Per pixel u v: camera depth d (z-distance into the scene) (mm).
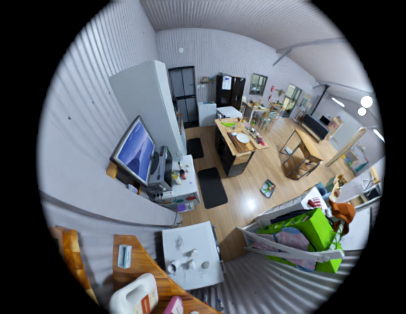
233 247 1190
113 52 336
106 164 435
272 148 2757
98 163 358
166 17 777
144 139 797
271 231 630
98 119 363
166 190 960
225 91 2468
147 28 741
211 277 486
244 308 223
